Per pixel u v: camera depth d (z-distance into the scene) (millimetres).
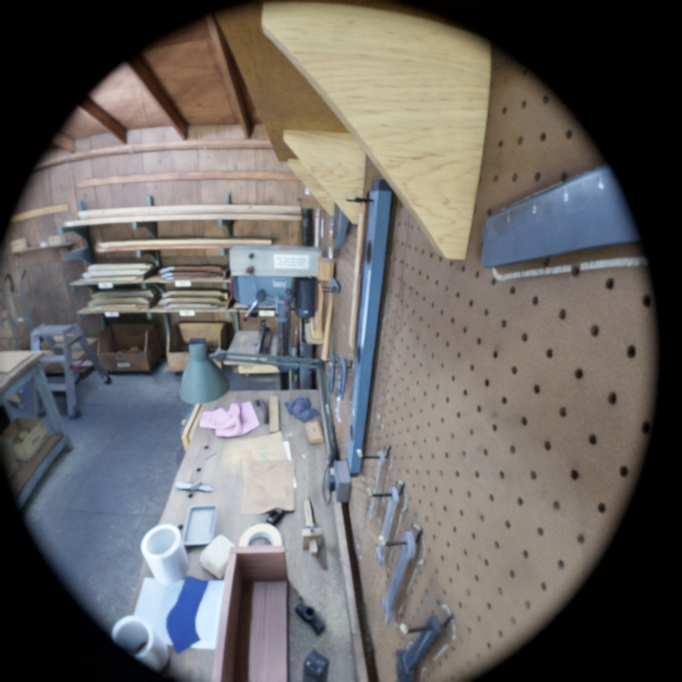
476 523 254
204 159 2889
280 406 1490
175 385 3226
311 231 3293
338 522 903
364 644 755
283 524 937
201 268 3183
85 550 1560
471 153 237
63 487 1932
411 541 369
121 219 2654
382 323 551
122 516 1811
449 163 240
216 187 3016
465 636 250
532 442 192
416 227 391
